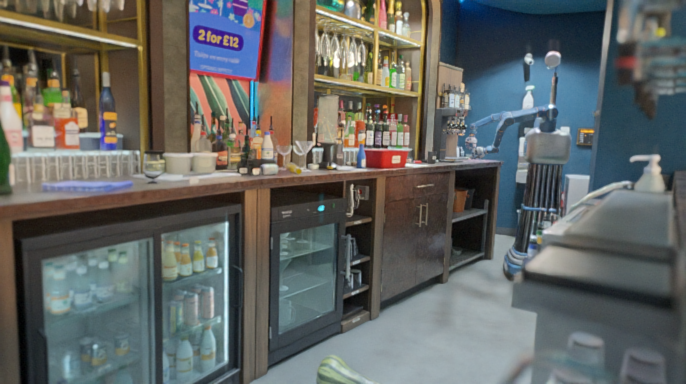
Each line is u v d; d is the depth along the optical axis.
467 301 3.497
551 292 0.557
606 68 2.690
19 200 1.318
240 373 2.226
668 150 2.553
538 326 1.756
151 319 1.746
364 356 2.577
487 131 5.898
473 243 4.813
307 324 2.567
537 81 5.617
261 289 2.263
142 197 1.611
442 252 3.811
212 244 2.101
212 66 2.674
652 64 0.971
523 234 4.055
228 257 2.091
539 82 5.610
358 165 2.959
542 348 1.754
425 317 3.160
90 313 1.606
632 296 0.514
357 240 3.091
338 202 2.664
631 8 0.558
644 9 0.557
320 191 2.857
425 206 3.496
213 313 2.135
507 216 5.912
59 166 1.861
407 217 3.302
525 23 5.602
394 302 3.422
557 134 3.867
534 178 3.992
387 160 3.027
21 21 1.655
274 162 2.421
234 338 2.178
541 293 0.564
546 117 3.833
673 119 2.529
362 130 3.595
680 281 0.539
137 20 2.062
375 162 3.033
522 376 0.380
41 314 1.394
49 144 1.825
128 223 1.612
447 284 3.883
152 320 1.744
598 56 5.347
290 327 2.471
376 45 3.519
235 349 2.181
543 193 3.977
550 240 1.705
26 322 1.357
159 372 1.791
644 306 0.509
